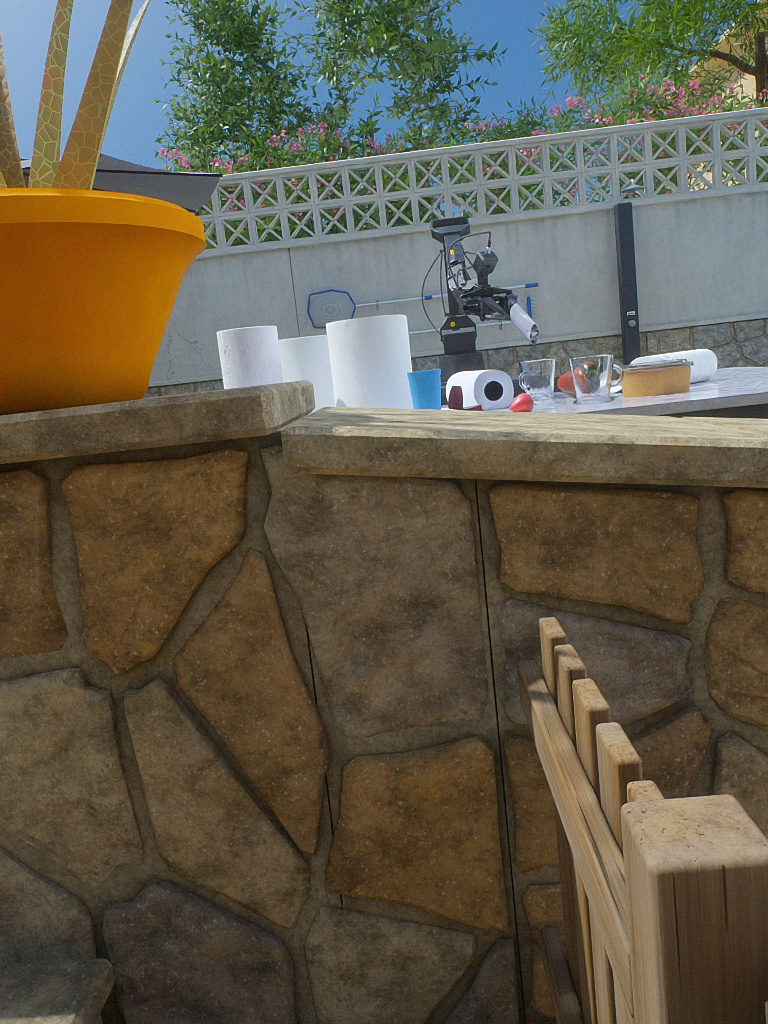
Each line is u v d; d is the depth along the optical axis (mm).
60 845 986
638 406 1469
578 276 7616
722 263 7555
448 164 7939
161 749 947
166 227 919
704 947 387
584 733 648
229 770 955
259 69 8720
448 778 941
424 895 967
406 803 950
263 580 919
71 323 898
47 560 925
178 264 1004
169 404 863
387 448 862
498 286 7651
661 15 8130
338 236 7586
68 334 902
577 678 712
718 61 14885
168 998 999
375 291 7699
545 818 950
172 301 1042
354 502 893
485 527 907
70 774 964
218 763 948
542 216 7502
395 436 861
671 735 924
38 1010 890
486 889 959
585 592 899
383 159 7516
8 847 990
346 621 920
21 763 964
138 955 989
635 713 921
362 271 7673
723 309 7621
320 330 7774
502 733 945
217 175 5315
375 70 9180
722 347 7651
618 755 550
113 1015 1022
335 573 909
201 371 7873
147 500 898
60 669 950
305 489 889
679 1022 394
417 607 920
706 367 1943
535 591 903
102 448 875
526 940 987
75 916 990
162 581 913
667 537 887
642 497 883
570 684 713
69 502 905
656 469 856
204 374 7877
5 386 904
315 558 908
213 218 7679
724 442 854
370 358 1654
